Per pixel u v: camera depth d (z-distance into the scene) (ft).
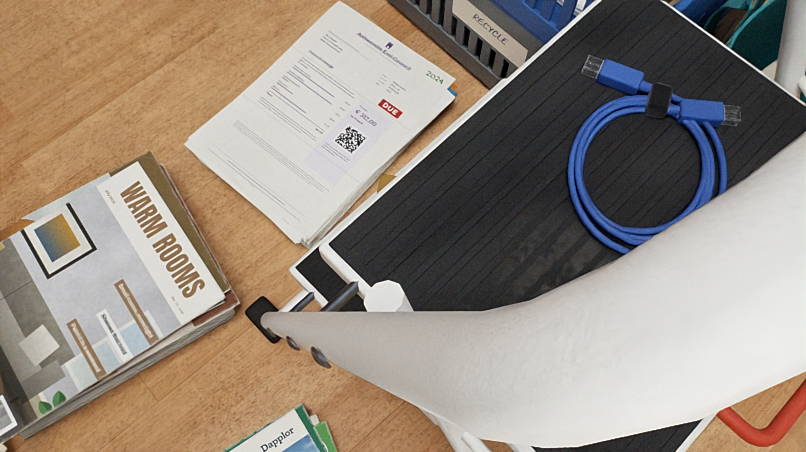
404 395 0.484
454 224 1.417
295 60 3.122
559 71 1.549
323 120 3.012
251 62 3.270
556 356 0.289
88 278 2.610
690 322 0.249
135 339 2.527
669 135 1.491
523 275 1.378
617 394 0.271
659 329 0.255
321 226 2.844
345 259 1.390
